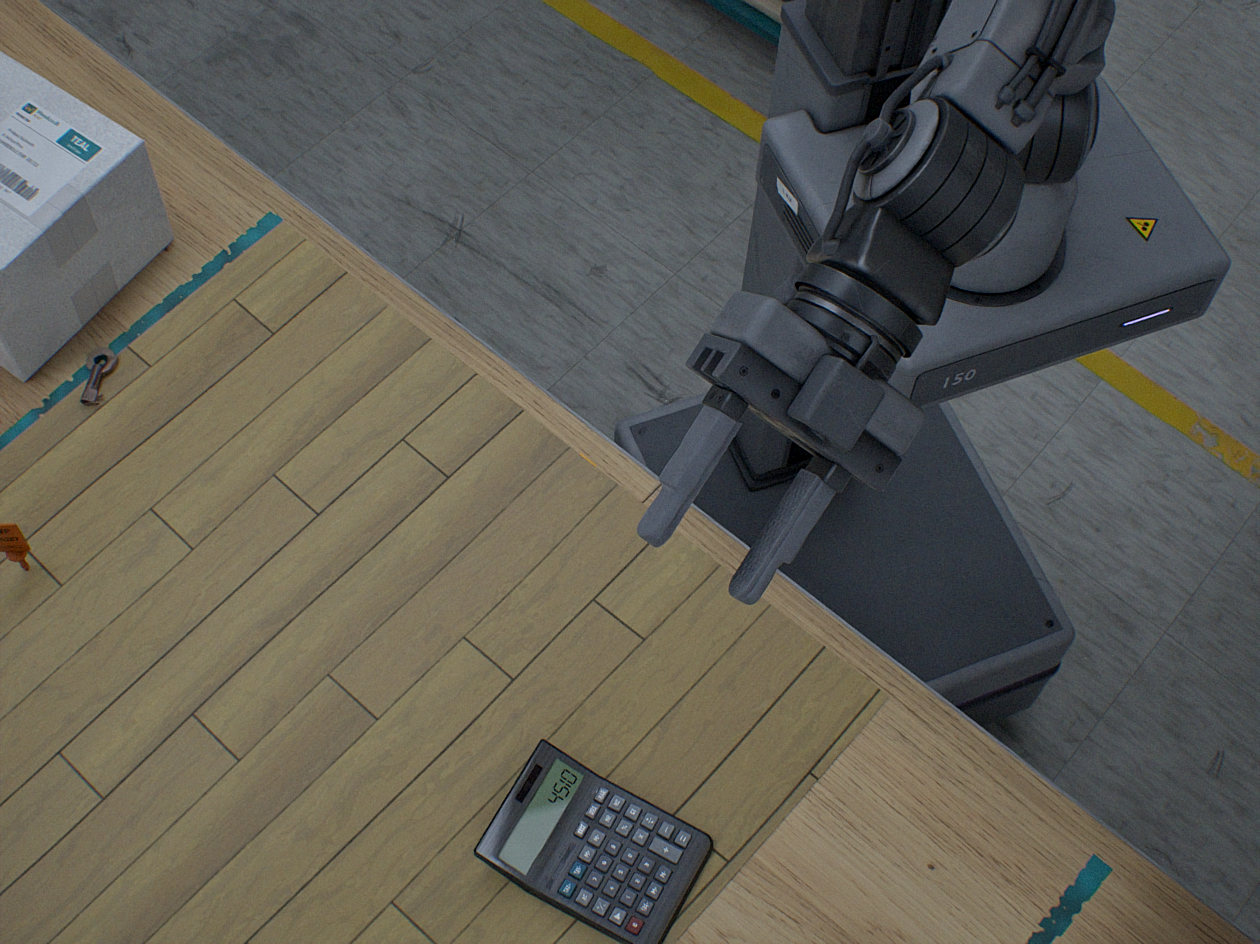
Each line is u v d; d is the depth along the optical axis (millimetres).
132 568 1310
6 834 1192
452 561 1325
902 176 800
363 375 1412
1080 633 2264
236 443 1373
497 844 1181
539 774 1210
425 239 2569
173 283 1456
